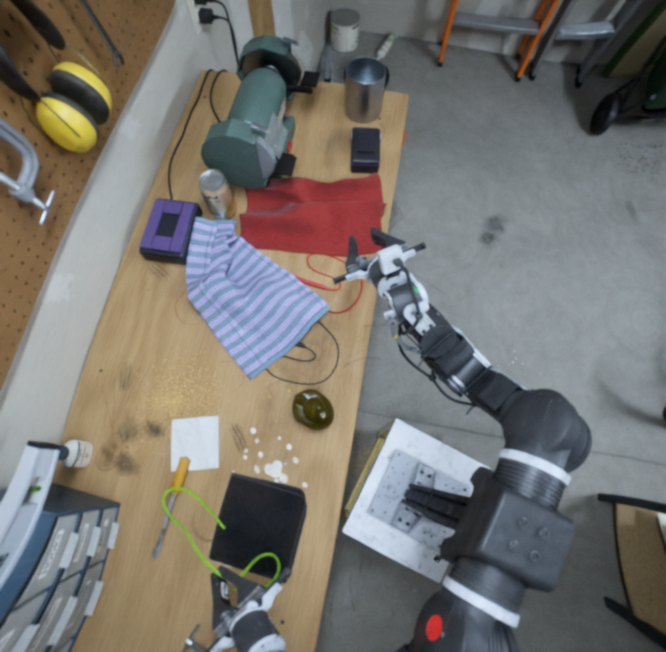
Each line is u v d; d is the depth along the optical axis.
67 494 0.752
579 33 2.113
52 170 0.672
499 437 1.729
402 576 1.562
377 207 0.988
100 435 0.859
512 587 0.489
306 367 0.904
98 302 0.931
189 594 0.764
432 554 1.166
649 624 1.411
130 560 0.782
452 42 2.435
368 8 2.337
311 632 0.744
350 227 0.988
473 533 0.526
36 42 0.620
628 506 1.519
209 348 0.918
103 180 0.860
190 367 0.905
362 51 2.425
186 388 0.891
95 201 0.849
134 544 0.792
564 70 2.389
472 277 1.953
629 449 1.699
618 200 2.095
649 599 1.436
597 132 2.156
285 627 0.746
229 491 0.816
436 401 1.773
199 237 0.963
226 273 0.968
